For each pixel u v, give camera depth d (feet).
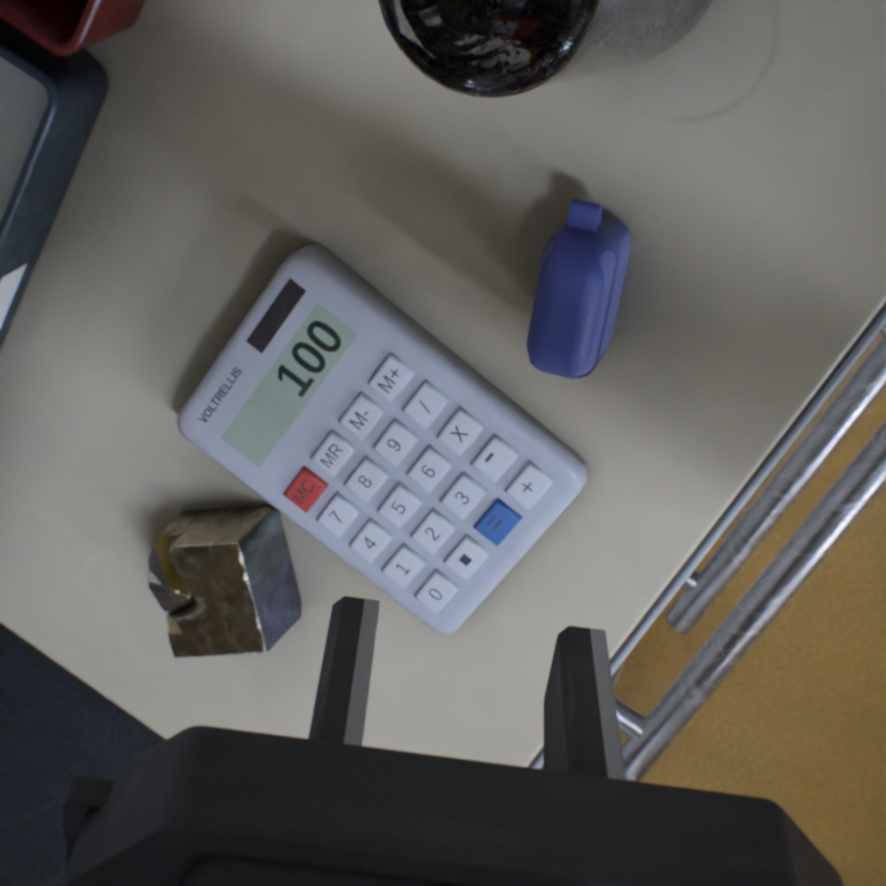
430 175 1.903
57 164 1.965
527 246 1.896
